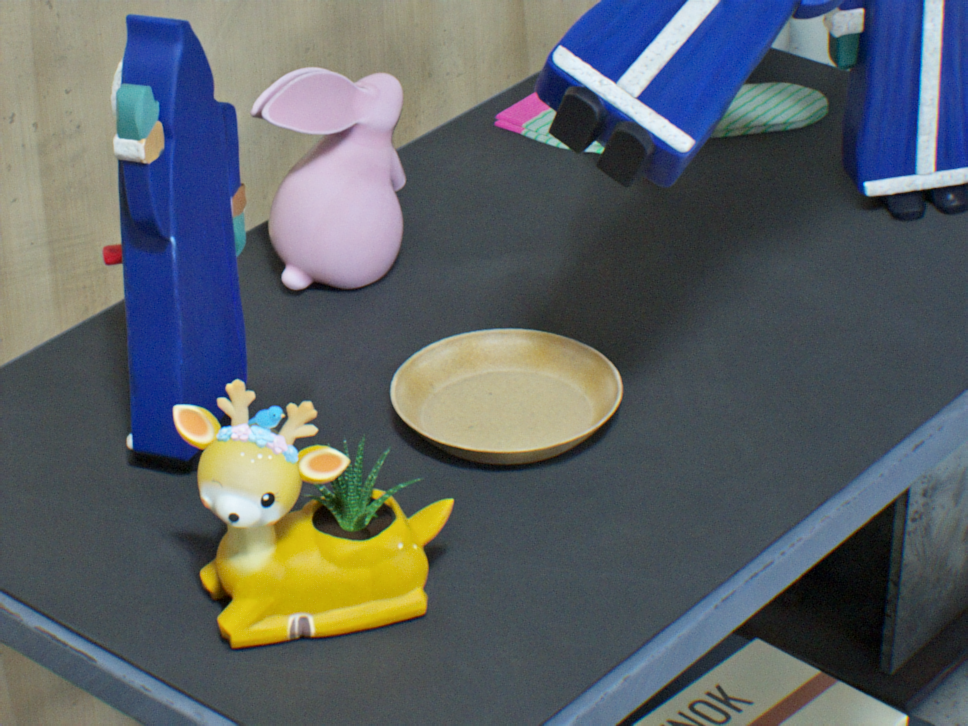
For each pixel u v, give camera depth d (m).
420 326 1.902
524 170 2.098
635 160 1.576
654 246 1.981
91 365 1.881
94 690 1.606
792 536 1.661
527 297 1.928
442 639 1.586
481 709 1.527
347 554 1.577
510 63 2.339
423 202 2.062
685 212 2.024
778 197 2.036
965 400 1.783
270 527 1.581
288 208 1.925
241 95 2.099
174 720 1.557
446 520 1.693
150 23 1.649
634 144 1.567
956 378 1.800
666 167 1.592
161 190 1.646
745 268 1.945
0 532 1.709
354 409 1.812
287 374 1.856
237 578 1.580
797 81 2.206
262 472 1.541
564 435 1.762
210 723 1.537
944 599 2.754
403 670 1.563
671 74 1.607
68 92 1.962
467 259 1.981
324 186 1.916
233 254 1.760
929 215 1.997
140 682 1.573
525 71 2.359
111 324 1.929
